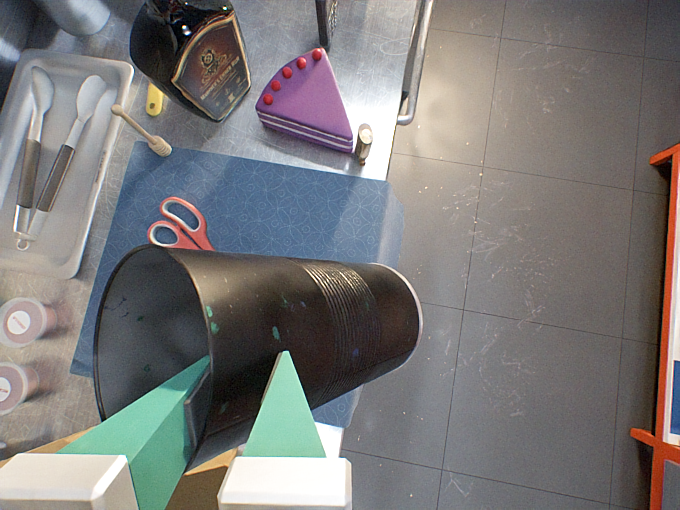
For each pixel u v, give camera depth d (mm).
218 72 420
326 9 434
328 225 469
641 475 1235
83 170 488
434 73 1465
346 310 195
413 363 1309
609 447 1250
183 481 430
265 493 73
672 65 1439
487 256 1355
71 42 519
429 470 1257
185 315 214
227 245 469
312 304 173
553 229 1362
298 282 177
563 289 1330
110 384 175
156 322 199
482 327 1319
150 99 494
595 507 1225
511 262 1349
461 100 1445
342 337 186
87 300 466
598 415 1266
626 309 1313
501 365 1299
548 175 1391
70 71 506
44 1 456
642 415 1261
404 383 1300
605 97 1429
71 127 498
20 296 469
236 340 129
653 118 1411
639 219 1357
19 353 459
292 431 97
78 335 460
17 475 78
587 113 1422
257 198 477
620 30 1467
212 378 117
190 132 494
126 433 97
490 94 1445
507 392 1285
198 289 126
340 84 497
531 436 1262
